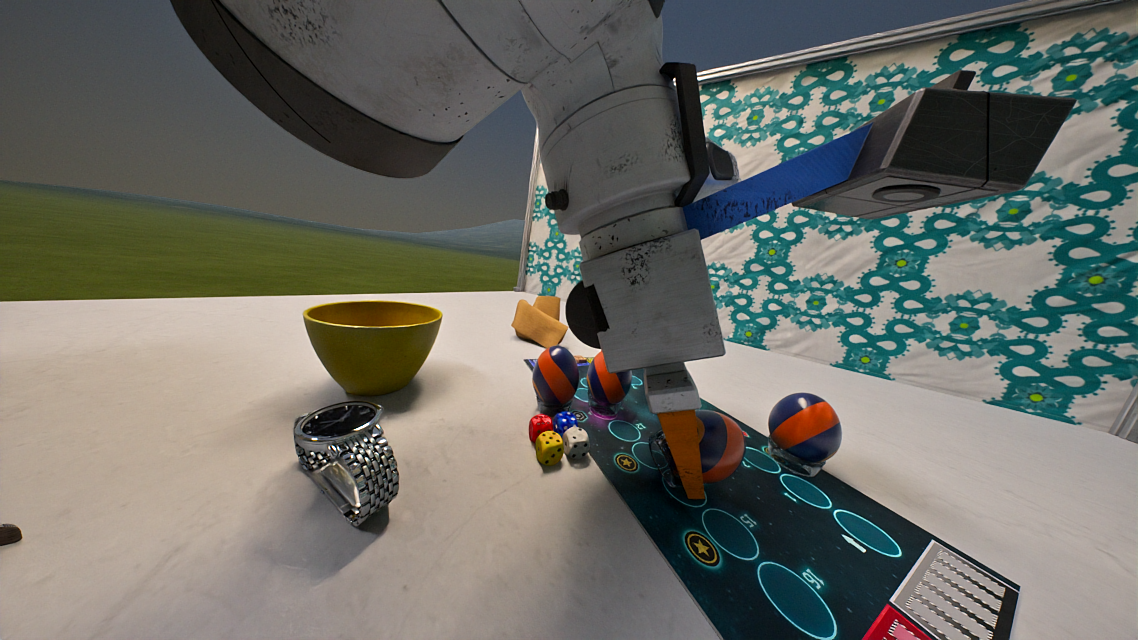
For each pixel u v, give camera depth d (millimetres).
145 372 207
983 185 99
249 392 202
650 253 129
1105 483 262
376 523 124
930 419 360
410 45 83
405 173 139
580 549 126
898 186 113
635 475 176
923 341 511
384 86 94
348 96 96
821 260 579
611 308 139
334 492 135
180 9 87
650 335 136
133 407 171
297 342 299
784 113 595
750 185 135
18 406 158
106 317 289
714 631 104
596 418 236
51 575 92
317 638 87
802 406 201
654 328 135
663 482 174
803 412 198
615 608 106
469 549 119
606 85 118
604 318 141
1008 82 443
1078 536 185
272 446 157
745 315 659
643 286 133
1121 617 134
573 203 138
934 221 494
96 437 146
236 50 87
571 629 98
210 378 212
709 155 154
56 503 113
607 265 136
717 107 660
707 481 161
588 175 128
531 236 997
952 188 105
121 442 145
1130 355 404
